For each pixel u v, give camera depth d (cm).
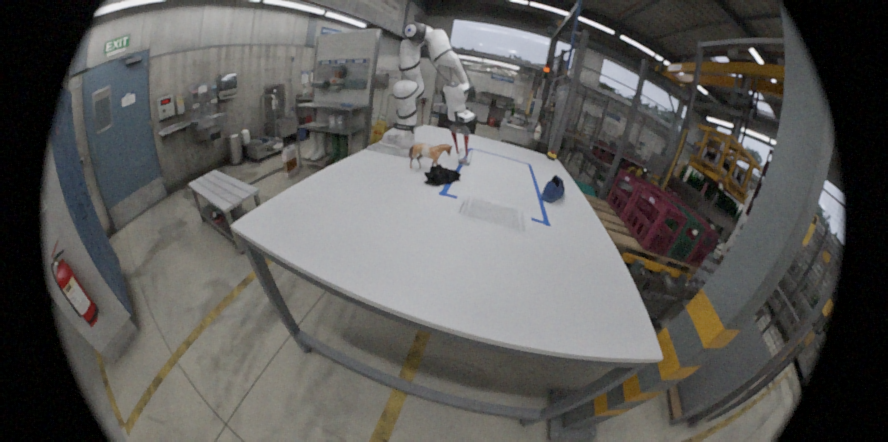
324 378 87.5
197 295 93.0
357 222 64.0
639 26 378.1
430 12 750.1
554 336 40.9
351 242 56.4
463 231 69.1
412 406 85.8
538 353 40.6
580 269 61.4
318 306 123.6
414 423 78.2
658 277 120.2
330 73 242.5
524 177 123.9
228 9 135.9
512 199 95.1
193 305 85.7
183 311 77.9
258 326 97.9
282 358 88.3
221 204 116.4
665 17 246.4
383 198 78.0
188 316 77.7
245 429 47.0
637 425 65.1
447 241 63.7
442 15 744.9
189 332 70.3
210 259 121.8
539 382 102.0
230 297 105.0
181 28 83.4
